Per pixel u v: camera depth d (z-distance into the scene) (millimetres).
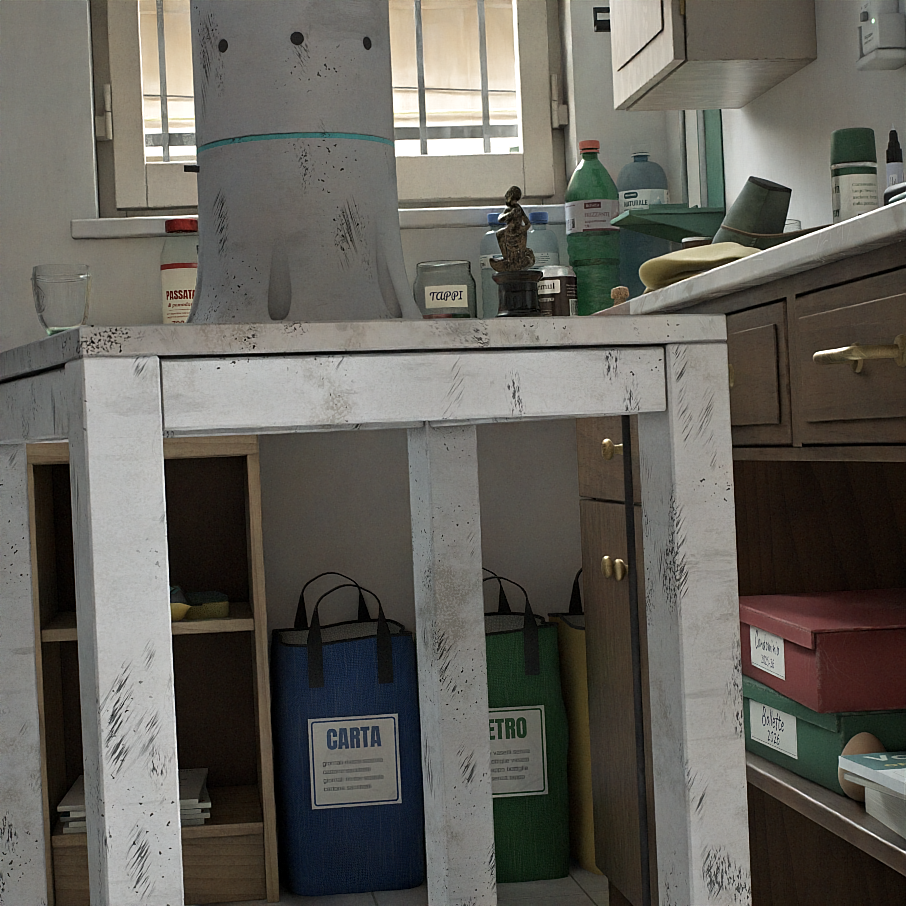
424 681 1468
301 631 3206
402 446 3284
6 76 3205
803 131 2590
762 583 2085
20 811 1325
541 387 1081
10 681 1323
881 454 1358
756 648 1800
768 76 2629
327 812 2929
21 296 3208
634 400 1103
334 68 1182
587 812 2992
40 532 2932
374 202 1199
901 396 1293
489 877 1458
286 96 1175
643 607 2298
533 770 2957
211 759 3228
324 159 1179
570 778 3057
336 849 2931
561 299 3132
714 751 1118
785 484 2089
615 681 2479
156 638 993
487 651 2962
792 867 2089
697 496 1116
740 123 2887
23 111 3208
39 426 1094
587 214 3175
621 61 2782
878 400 1338
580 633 3003
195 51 1213
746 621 1820
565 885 2927
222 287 1187
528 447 3310
